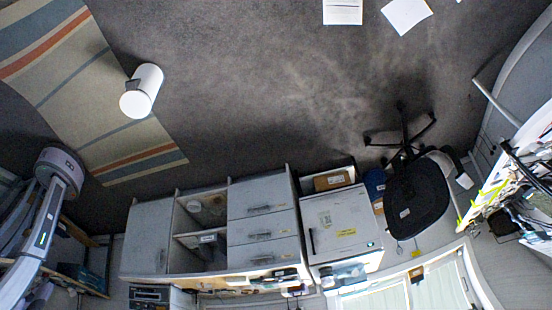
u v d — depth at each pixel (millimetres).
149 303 1603
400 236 1249
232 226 1746
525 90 1217
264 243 1608
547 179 987
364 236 1549
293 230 1613
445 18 1094
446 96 1564
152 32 1157
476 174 1976
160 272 1642
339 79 1470
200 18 1143
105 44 1137
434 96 1568
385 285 1835
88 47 1117
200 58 1314
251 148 1848
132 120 1566
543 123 773
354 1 1102
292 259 1494
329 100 1582
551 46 1069
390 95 1566
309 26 1219
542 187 788
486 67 1328
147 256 1752
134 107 1168
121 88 1377
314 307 1794
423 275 1682
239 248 1629
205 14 1130
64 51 1082
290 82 1472
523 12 1056
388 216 1393
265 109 1605
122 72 1298
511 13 1054
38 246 1155
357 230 1589
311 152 1921
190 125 1652
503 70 1320
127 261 1760
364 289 1772
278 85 1483
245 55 1327
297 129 1745
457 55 1286
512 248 1445
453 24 1115
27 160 1709
